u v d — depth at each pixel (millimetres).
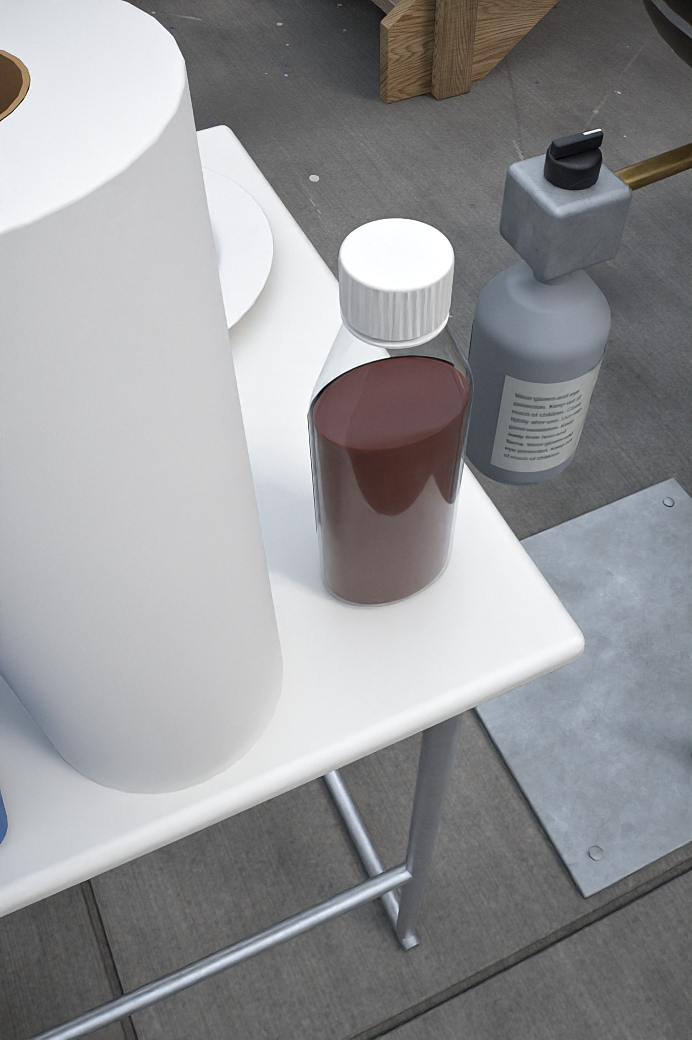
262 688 373
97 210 170
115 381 201
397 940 1043
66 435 203
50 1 212
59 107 183
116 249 179
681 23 521
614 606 1287
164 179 183
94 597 253
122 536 239
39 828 374
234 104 2109
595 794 1128
